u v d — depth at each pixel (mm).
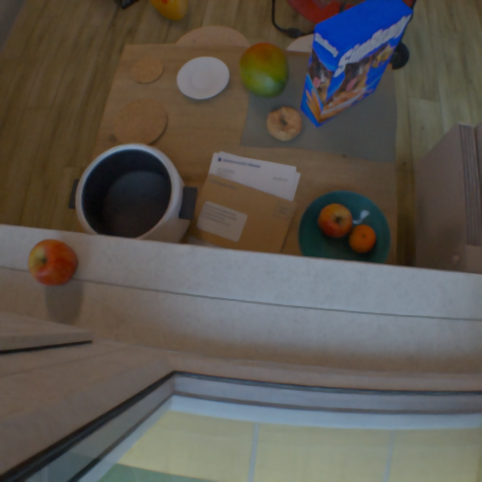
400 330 540
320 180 885
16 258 574
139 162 787
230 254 569
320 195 829
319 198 830
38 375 252
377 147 898
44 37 1895
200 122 922
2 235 583
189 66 942
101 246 575
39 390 214
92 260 571
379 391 443
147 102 928
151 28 1871
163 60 967
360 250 807
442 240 1194
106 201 813
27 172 1708
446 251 1156
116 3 1919
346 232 796
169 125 923
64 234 581
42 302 558
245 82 864
